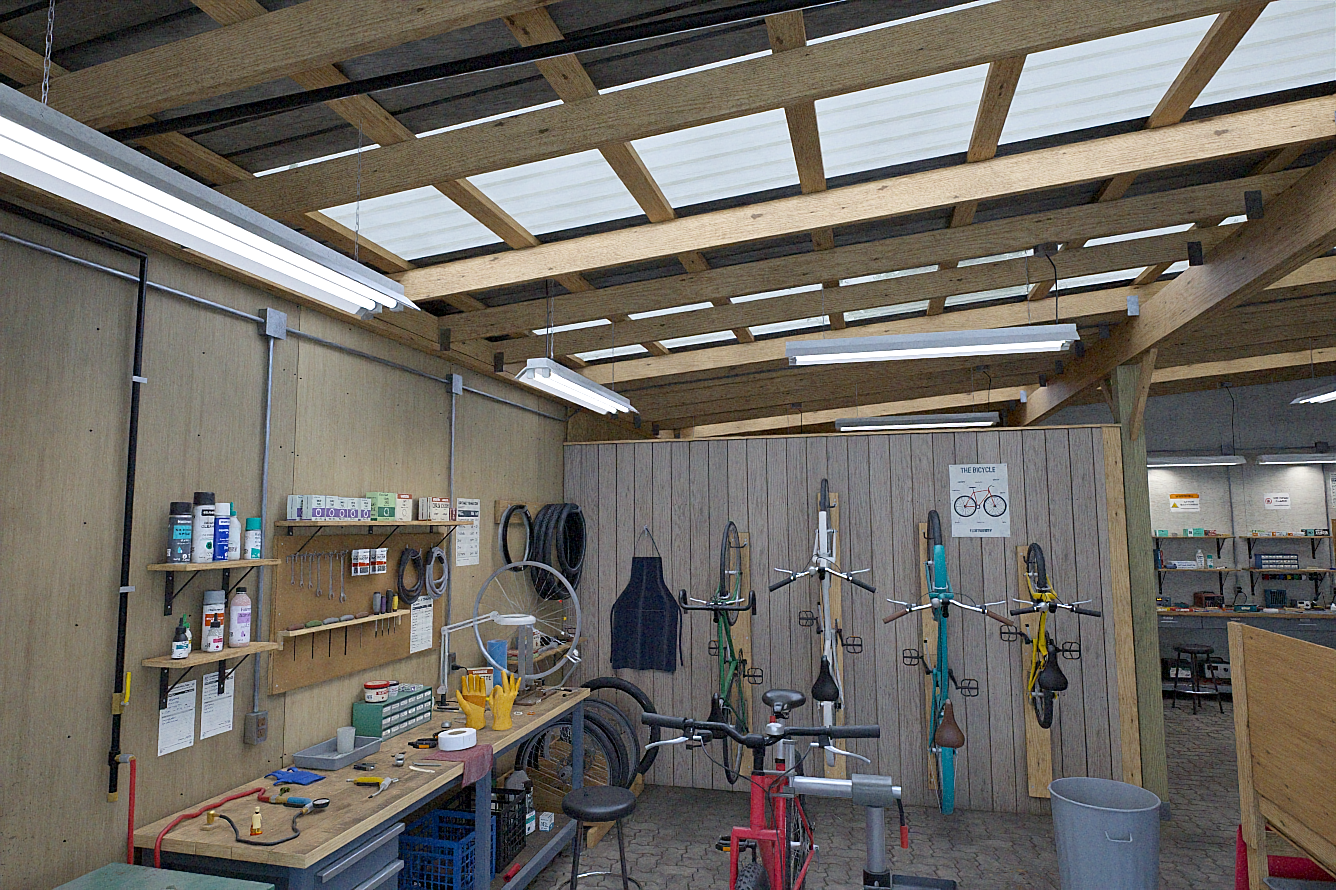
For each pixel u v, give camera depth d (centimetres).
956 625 521.6
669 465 582.2
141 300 250.9
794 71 211.6
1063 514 511.3
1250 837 312.2
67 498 229.5
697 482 575.7
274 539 308.2
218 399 284.5
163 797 257.1
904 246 359.9
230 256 189.4
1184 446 894.1
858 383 707.8
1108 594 500.2
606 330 460.1
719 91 216.6
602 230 335.9
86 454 235.6
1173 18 189.9
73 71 201.4
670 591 573.1
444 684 417.4
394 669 383.3
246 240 177.5
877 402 767.1
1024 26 197.3
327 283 214.0
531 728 378.3
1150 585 501.6
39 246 220.9
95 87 192.5
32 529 219.5
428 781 292.3
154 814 253.6
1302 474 861.9
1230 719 732.2
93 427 238.0
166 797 258.1
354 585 351.9
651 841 462.6
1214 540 877.7
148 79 188.3
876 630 534.2
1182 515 888.1
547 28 195.4
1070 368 642.2
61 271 229.9
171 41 193.6
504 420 508.2
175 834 242.6
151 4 180.6
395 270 347.5
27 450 218.9
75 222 234.4
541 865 392.1
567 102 228.3
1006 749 506.9
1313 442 862.0
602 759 544.9
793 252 381.5
